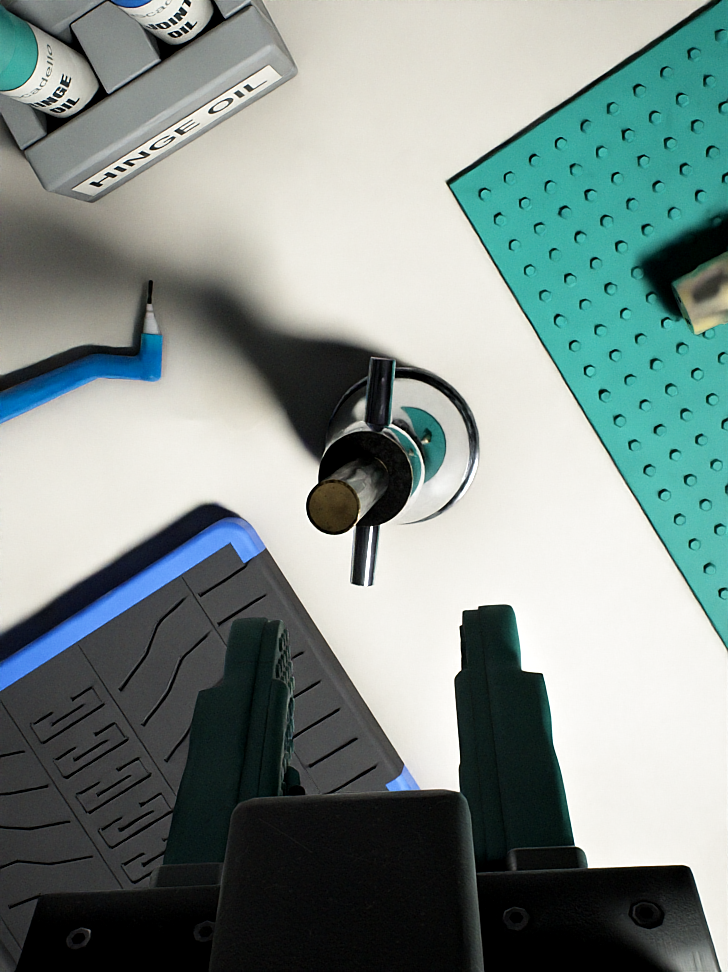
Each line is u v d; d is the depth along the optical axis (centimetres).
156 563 39.9
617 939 16.5
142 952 16.9
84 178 36.7
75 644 40.5
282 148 38.7
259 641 24.3
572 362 38.1
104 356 39.8
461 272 38.5
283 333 39.5
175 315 39.9
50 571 41.6
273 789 21.0
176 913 17.4
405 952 13.9
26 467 41.2
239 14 34.6
